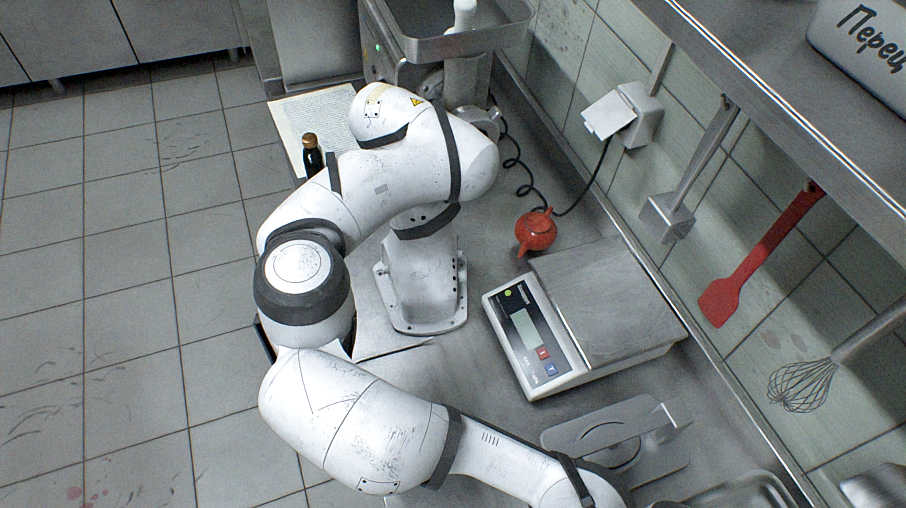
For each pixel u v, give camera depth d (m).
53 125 2.543
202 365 1.887
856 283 0.699
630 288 0.994
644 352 0.929
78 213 2.249
